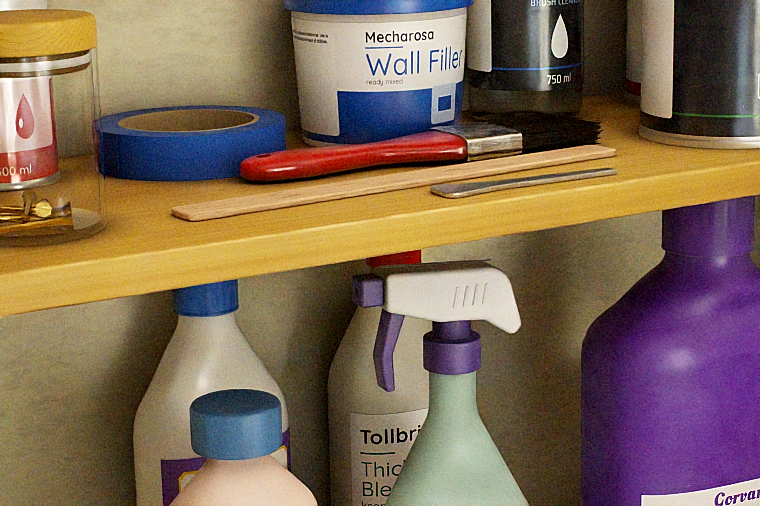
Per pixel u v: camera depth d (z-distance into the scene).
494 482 1.017
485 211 0.911
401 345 1.113
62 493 1.105
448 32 1.051
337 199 0.924
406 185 0.946
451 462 1.003
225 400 0.935
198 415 0.917
